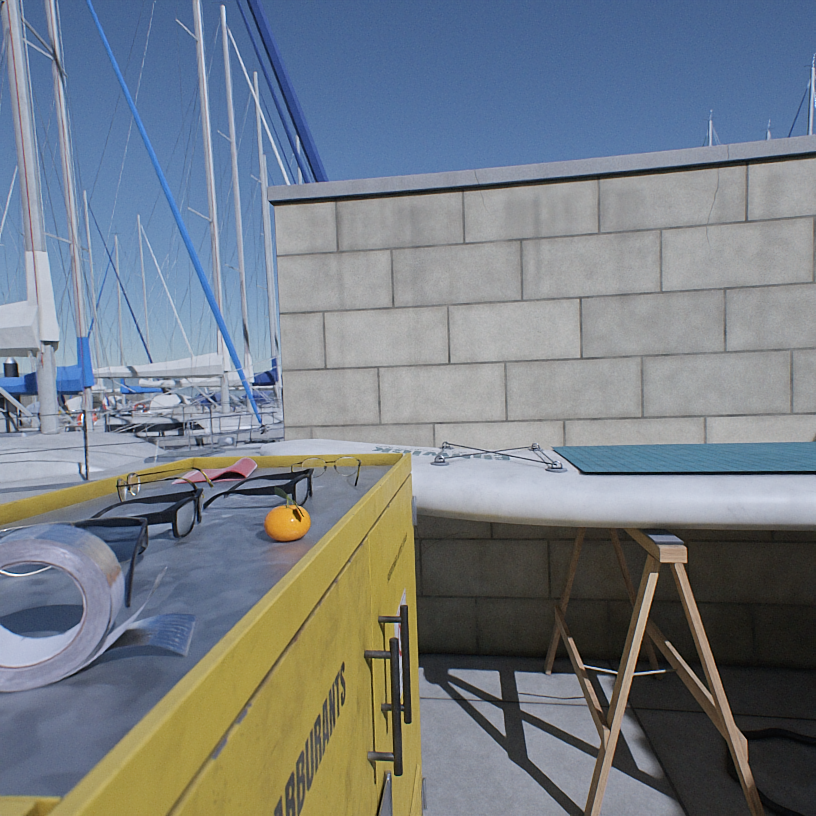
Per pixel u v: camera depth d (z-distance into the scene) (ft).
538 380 7.113
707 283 6.820
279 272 7.478
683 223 6.827
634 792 4.890
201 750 0.935
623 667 4.450
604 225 6.939
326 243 7.382
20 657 1.140
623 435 7.011
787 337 6.737
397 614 3.215
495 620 7.308
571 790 4.921
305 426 7.521
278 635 1.297
